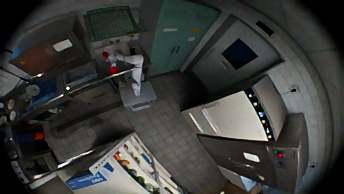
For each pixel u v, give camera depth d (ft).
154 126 6.608
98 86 4.338
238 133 3.148
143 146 5.589
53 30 1.048
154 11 2.237
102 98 6.213
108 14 2.277
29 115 2.244
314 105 1.564
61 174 0.802
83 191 0.804
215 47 4.934
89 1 1.279
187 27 3.353
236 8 2.019
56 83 3.151
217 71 5.962
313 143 1.577
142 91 4.466
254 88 2.109
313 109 1.620
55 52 1.420
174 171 5.784
